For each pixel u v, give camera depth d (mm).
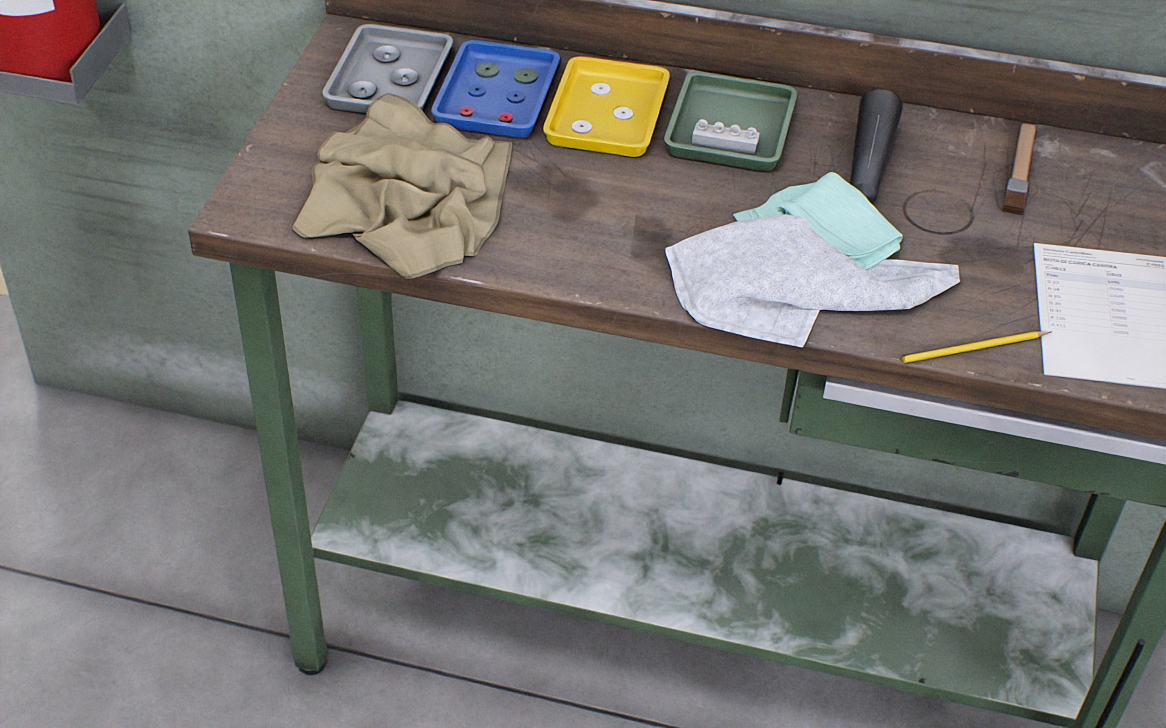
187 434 2875
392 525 2465
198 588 2640
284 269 1860
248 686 2508
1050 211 1861
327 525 2467
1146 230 1836
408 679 2512
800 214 1815
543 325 2496
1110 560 2502
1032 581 2374
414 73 2053
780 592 2367
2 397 2945
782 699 2477
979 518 2457
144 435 2875
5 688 2511
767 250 1766
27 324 2854
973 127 1972
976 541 2427
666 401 2535
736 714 2460
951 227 1844
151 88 2383
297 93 2040
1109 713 1880
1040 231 1837
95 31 2230
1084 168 1915
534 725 2452
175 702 2489
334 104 2005
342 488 2517
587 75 2050
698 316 1738
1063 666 2271
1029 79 1934
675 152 1929
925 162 1926
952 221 1851
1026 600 2350
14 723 2467
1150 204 1867
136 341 2801
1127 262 1796
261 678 2518
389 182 1839
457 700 2485
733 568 2399
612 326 1776
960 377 1685
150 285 2689
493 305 1805
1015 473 1799
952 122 1979
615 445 2570
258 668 2530
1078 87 1923
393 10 2127
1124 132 1947
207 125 2403
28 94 2218
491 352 2570
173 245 2606
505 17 2085
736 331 1721
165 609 2611
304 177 1923
